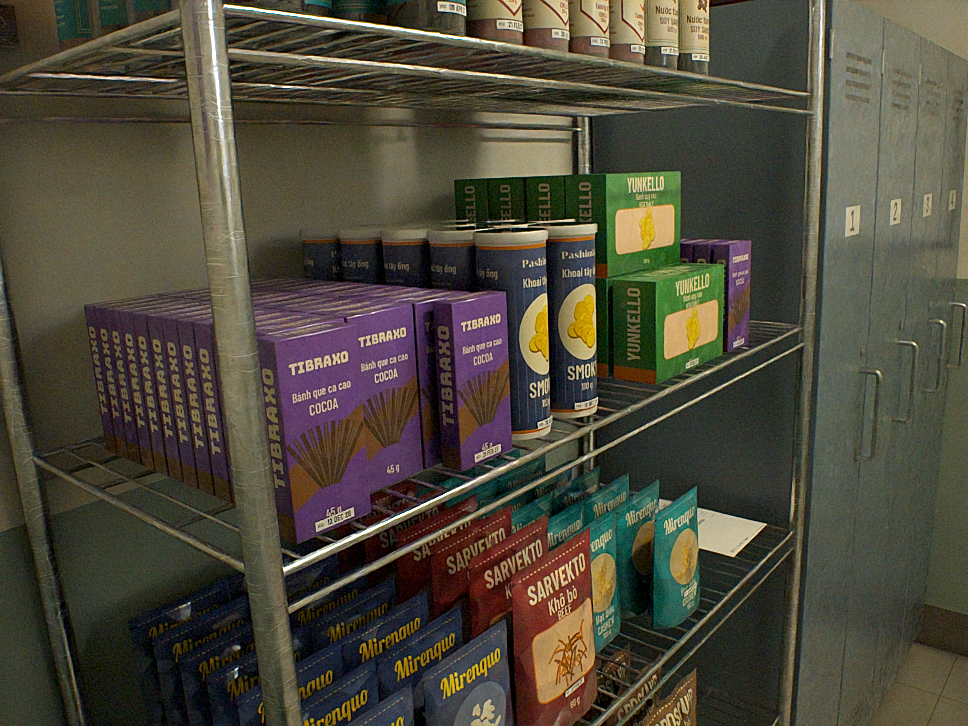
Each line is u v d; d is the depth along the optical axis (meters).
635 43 0.840
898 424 1.844
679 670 1.641
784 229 1.322
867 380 1.582
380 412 0.659
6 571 0.811
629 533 1.100
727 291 1.091
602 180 0.947
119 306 0.741
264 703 0.538
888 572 1.960
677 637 1.628
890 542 1.933
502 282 0.747
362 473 0.611
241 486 0.497
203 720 0.787
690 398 1.501
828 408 1.399
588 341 0.835
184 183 0.916
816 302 1.316
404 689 0.712
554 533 1.056
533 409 0.777
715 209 1.394
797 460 1.325
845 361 1.448
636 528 1.110
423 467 0.710
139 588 0.929
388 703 0.698
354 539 0.583
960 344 2.202
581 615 0.906
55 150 0.802
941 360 1.971
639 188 1.004
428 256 0.851
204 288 0.842
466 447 0.702
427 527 0.975
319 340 0.565
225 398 0.486
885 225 1.561
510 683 0.911
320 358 0.568
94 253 0.846
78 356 0.846
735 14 1.300
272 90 0.991
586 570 0.920
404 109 1.163
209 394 0.635
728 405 1.453
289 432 0.555
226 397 0.486
